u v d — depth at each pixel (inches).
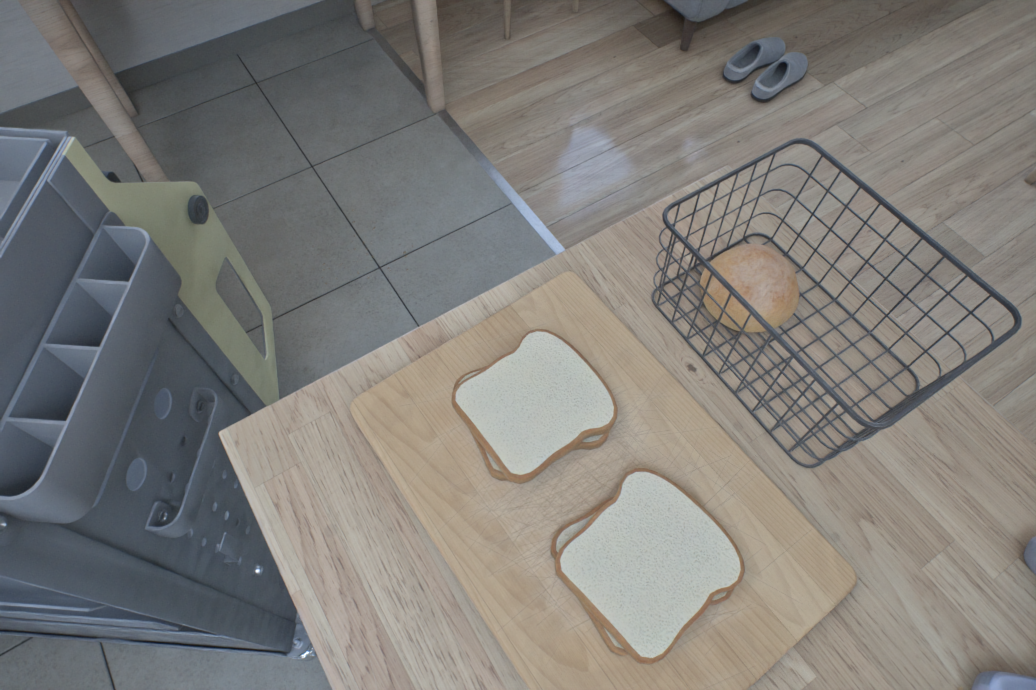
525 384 21.07
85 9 73.69
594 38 89.15
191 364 30.79
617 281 25.45
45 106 78.63
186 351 30.28
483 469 20.69
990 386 62.86
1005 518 20.89
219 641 40.66
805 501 21.12
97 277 23.36
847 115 81.84
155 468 28.37
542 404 20.72
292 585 19.72
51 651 50.74
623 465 20.79
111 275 24.11
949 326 66.26
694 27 84.67
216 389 33.38
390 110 81.65
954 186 75.90
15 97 76.38
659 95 83.42
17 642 51.04
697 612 17.66
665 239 26.51
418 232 71.90
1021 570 20.09
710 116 81.53
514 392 20.93
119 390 22.02
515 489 20.37
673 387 22.19
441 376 22.34
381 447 21.04
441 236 71.65
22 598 25.85
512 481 19.86
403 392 22.03
